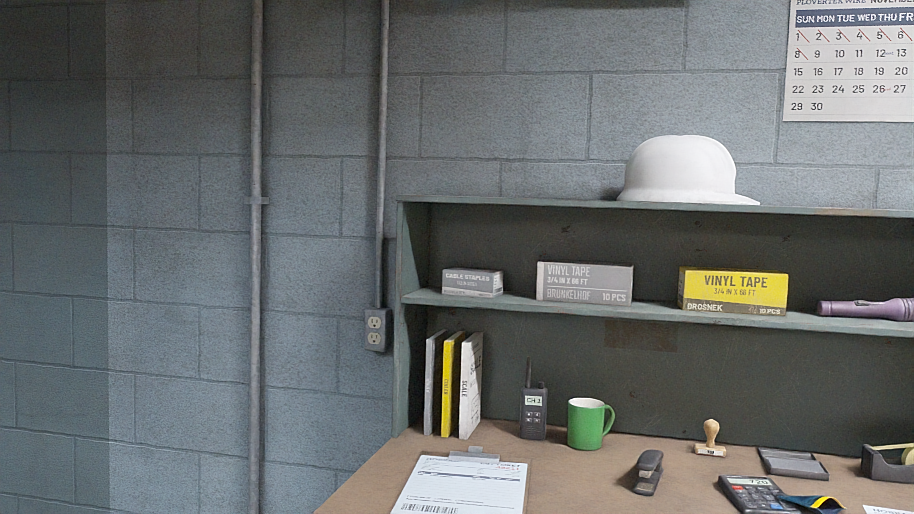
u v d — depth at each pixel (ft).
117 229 6.507
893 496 4.403
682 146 4.688
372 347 5.823
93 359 6.672
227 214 6.230
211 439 6.432
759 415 5.229
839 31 4.983
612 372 5.461
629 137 5.381
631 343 5.411
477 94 5.632
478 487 4.308
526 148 5.571
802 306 5.107
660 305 5.055
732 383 5.258
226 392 6.361
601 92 5.406
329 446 6.159
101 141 6.480
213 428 6.419
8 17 6.622
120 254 6.519
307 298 6.107
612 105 5.394
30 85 6.618
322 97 5.942
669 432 5.392
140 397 6.579
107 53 6.399
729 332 5.237
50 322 6.757
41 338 6.795
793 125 5.107
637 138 5.368
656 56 5.294
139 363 6.555
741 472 4.726
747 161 5.197
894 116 4.940
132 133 6.397
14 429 6.950
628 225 5.353
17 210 6.754
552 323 5.543
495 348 5.665
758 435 5.241
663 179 4.676
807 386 5.137
